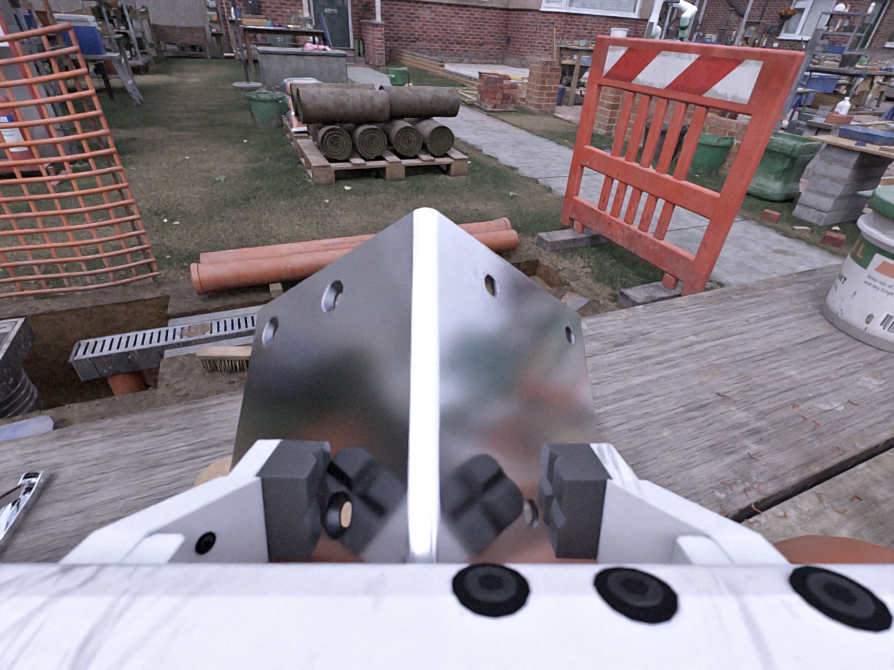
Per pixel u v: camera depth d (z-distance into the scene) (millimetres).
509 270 129
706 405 358
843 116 3892
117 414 1344
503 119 5852
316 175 3158
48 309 1762
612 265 2375
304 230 2524
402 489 83
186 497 74
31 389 1614
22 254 2104
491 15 12207
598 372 385
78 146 3644
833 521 278
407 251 105
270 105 4463
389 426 91
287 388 123
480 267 117
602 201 2328
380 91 3224
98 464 281
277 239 2405
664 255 2036
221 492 76
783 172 3364
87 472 276
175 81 6914
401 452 86
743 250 2670
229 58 10181
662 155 1949
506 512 96
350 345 109
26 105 1484
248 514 80
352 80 8362
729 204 1716
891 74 6093
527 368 121
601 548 86
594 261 2403
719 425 341
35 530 244
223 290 1960
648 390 369
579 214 2498
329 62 6346
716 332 449
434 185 3346
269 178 3240
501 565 50
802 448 326
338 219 2687
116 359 1589
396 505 83
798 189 3478
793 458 318
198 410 323
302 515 84
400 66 10527
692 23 8139
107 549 61
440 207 2959
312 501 90
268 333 145
